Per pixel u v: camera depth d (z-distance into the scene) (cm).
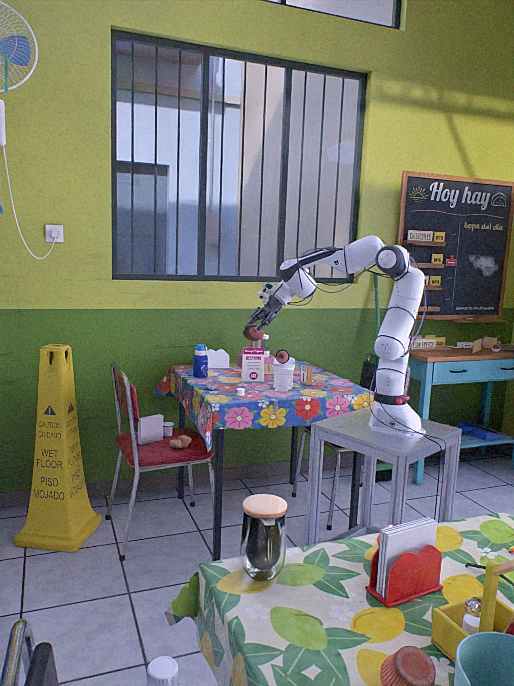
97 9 264.2
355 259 211.5
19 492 287.6
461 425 372.7
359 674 82.1
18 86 257.9
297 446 343.4
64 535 248.5
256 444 333.0
